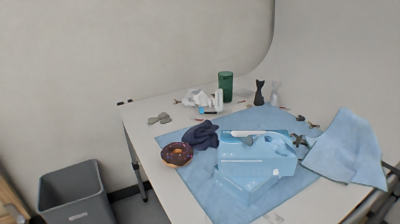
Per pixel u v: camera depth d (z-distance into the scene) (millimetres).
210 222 466
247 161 486
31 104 912
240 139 538
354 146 577
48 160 1054
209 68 1320
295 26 1151
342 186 516
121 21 979
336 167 579
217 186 562
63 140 1060
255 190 485
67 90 980
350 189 503
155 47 1114
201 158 666
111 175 1286
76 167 1098
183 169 626
